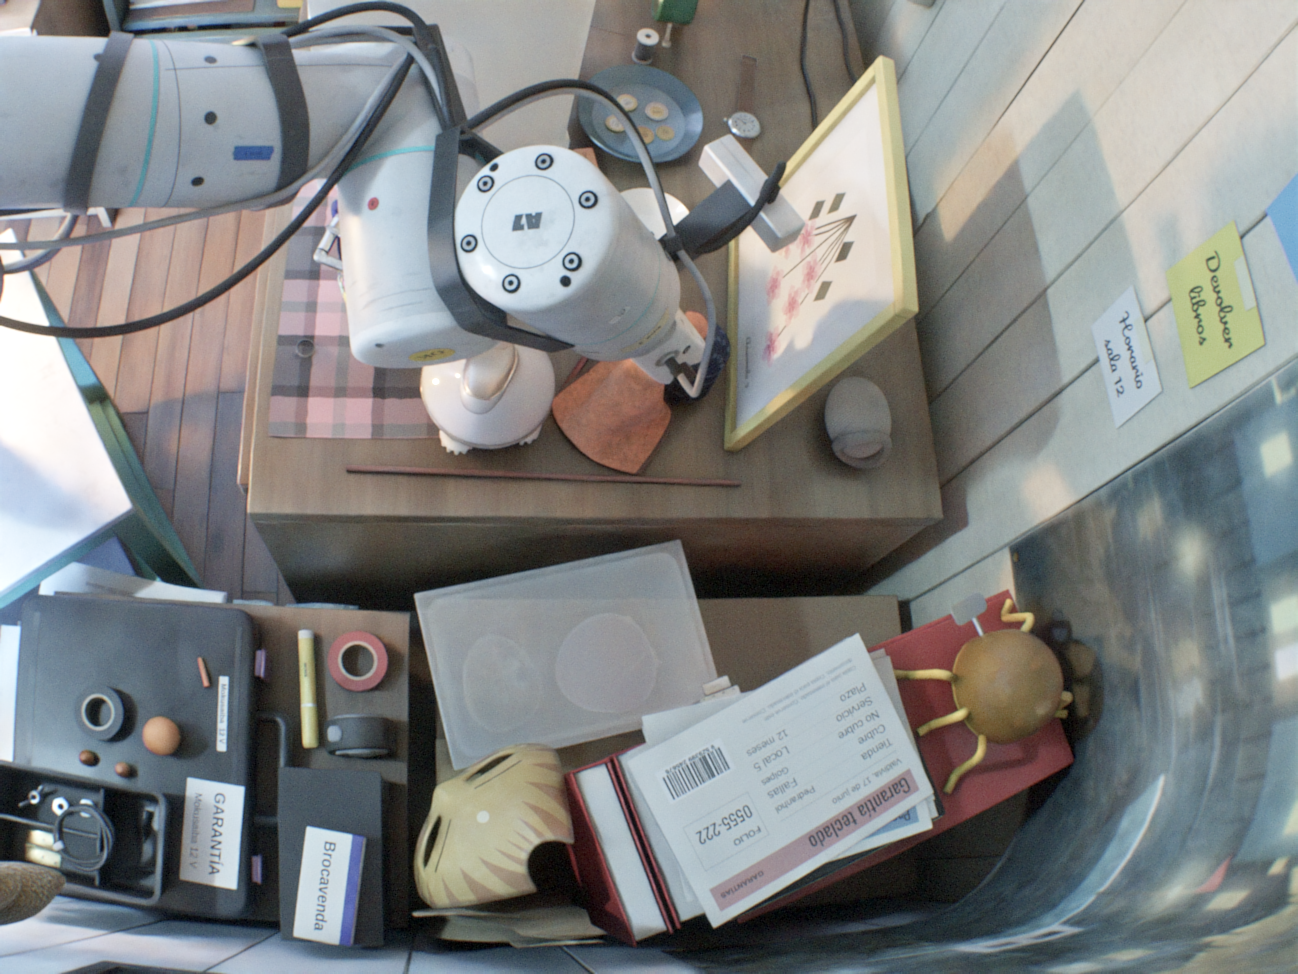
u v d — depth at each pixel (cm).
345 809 90.9
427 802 119.7
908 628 130.2
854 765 82.3
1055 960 55.1
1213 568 72.2
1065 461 95.5
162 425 175.9
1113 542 86.2
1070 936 64.1
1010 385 106.1
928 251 125.3
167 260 186.0
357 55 64.3
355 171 65.3
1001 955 61.2
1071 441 94.5
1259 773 62.6
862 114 91.7
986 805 86.3
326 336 106.4
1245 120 66.4
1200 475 74.2
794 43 129.5
